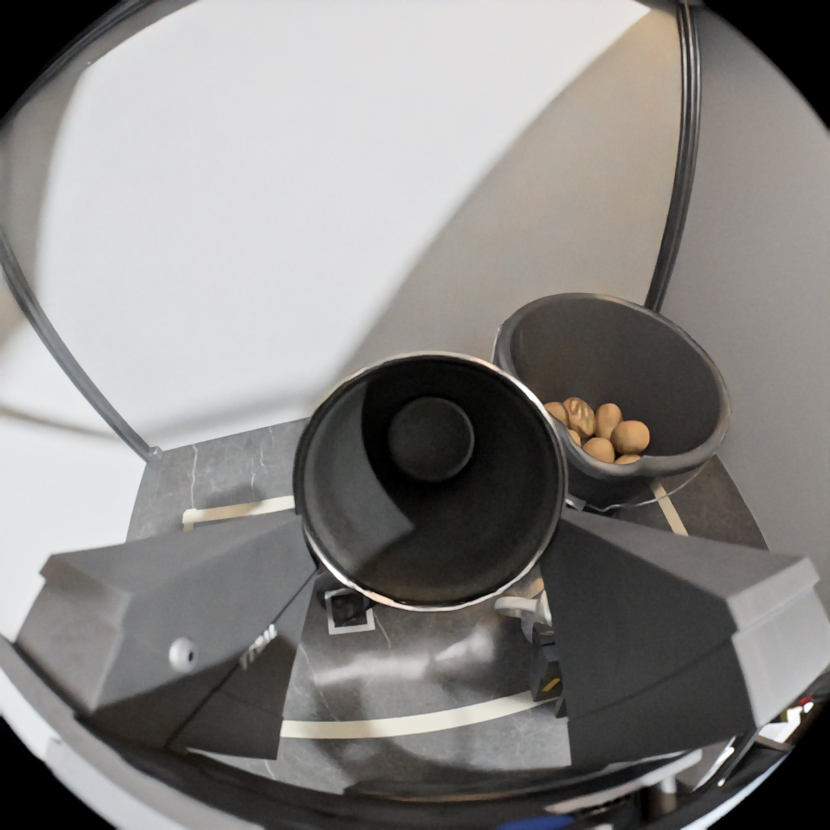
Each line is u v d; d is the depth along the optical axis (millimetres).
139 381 541
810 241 183
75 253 318
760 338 351
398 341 610
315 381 644
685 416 403
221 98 249
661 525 449
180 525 558
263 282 472
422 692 352
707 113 246
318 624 429
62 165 203
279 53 223
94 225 304
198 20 140
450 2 191
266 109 281
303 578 91
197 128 269
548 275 549
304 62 242
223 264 432
